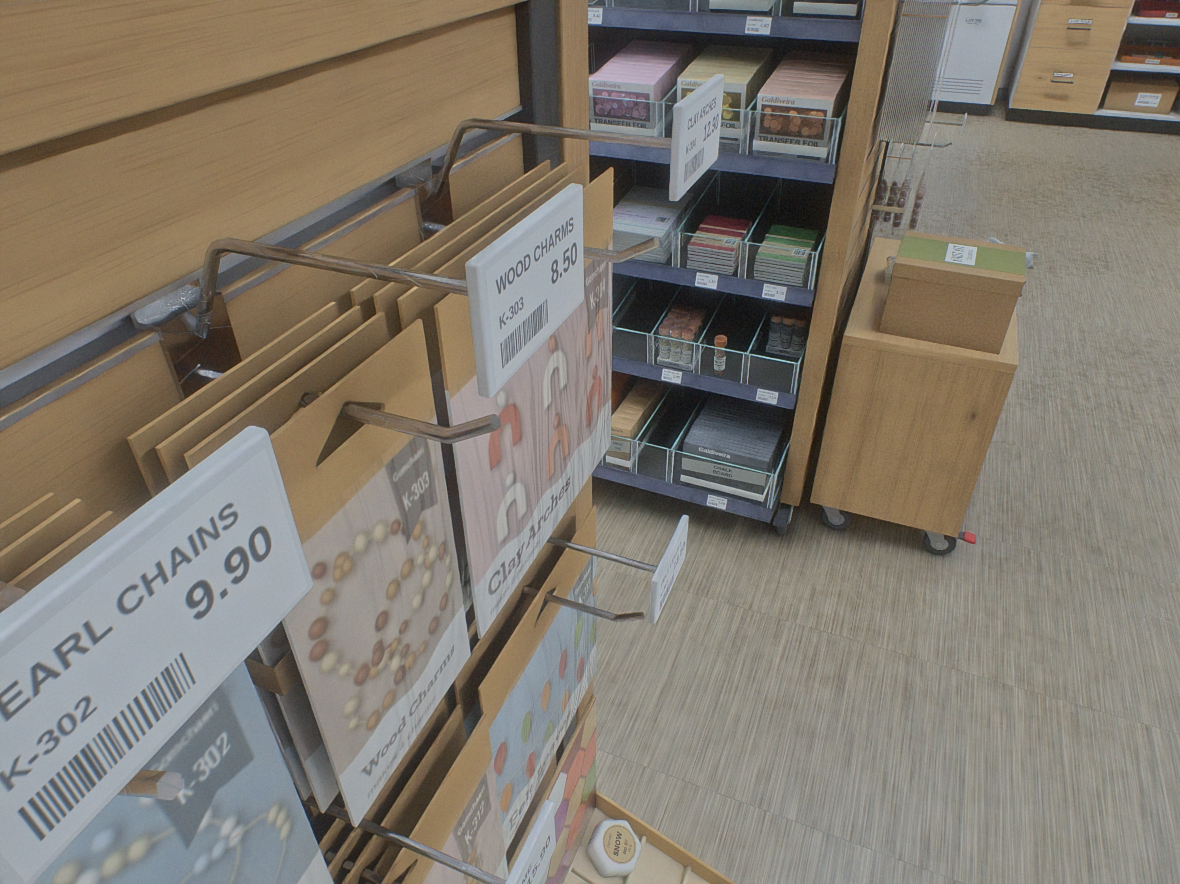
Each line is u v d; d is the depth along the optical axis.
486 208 0.361
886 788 1.459
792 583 1.877
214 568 0.108
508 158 0.408
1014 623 1.774
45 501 0.193
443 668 0.338
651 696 1.625
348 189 0.299
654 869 0.718
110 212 0.213
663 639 1.744
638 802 1.441
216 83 0.222
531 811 0.709
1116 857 1.355
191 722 0.191
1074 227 3.691
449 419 0.302
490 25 0.365
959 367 1.631
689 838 1.387
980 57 5.116
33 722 0.088
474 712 0.454
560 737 0.576
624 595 1.850
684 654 1.711
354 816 0.298
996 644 1.726
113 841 0.175
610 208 0.409
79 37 0.184
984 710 1.592
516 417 0.349
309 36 0.250
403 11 0.289
